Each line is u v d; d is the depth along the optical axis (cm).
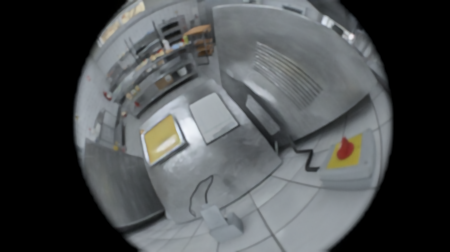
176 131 50.3
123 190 25.4
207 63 221.7
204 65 222.0
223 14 26.7
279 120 46.5
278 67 28.8
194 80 196.1
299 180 21.6
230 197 38.3
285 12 11.3
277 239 6.6
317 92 20.9
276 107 43.3
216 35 44.1
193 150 48.5
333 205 5.0
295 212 11.2
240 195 38.7
